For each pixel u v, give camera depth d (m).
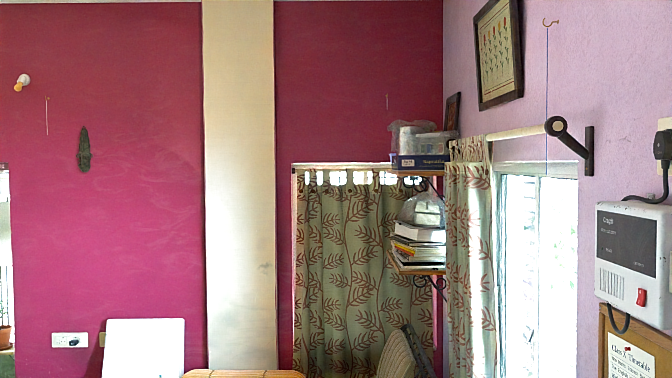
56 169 3.549
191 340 3.596
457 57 3.101
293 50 3.518
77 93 3.529
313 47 3.517
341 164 3.664
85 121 3.536
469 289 2.194
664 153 1.089
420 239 2.889
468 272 2.195
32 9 3.507
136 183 3.553
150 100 3.531
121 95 3.530
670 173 1.118
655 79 1.182
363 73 3.524
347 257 3.602
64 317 3.589
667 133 1.092
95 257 3.573
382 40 3.515
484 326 2.191
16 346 3.597
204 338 3.595
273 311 3.542
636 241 1.062
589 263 1.498
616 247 1.138
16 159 3.547
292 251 3.598
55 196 3.557
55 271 3.577
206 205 3.514
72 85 3.527
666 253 0.983
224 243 3.524
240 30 3.468
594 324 1.472
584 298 1.530
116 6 3.506
